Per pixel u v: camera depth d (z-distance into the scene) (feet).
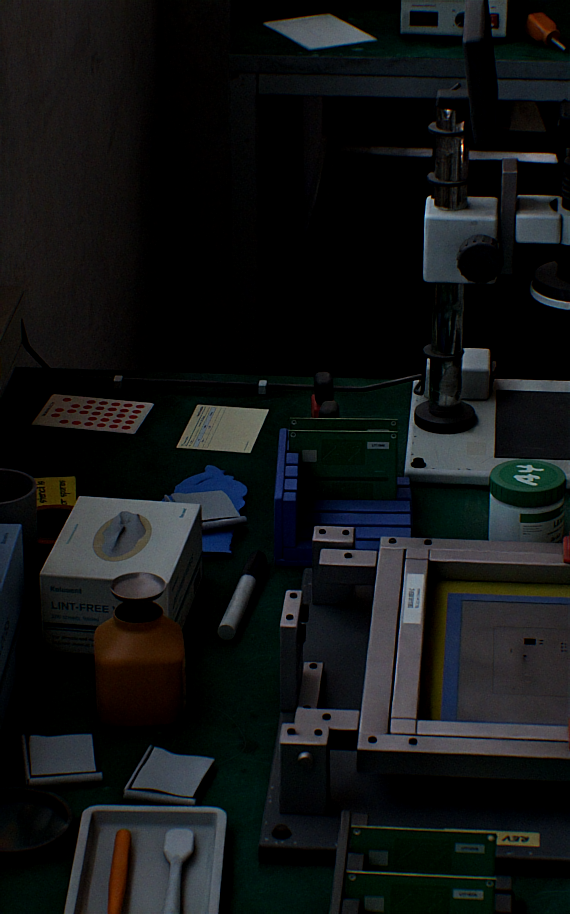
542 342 15.622
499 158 15.637
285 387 8.842
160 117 13.154
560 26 12.400
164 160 13.357
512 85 11.959
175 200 13.438
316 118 16.959
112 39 11.420
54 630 7.217
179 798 6.523
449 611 7.076
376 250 15.511
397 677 6.631
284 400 8.793
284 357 15.380
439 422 8.410
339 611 7.349
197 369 13.835
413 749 6.326
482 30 7.730
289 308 14.828
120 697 6.827
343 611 7.349
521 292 15.107
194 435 8.536
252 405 8.757
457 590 7.187
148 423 8.627
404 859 5.968
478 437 8.398
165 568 7.171
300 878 6.257
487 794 6.493
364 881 5.786
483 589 7.192
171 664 6.802
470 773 6.336
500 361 15.370
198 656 7.226
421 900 5.794
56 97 10.017
